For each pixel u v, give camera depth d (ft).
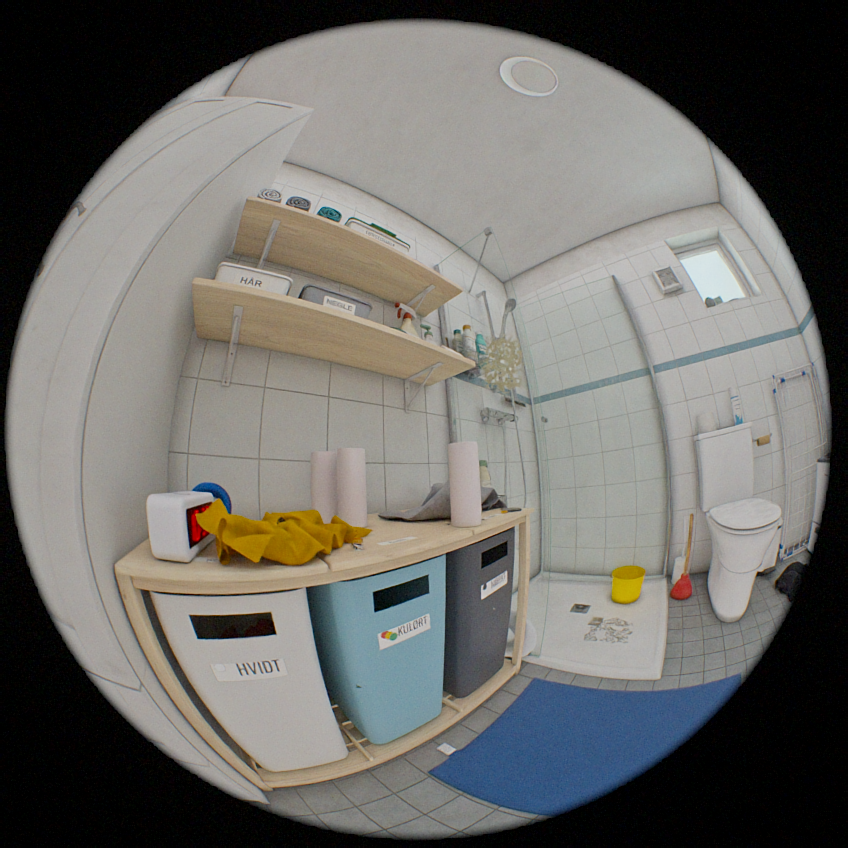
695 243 2.065
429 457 3.181
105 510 0.393
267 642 0.737
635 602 2.320
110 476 0.470
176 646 0.432
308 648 0.855
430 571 1.417
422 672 1.211
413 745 0.852
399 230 3.701
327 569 0.908
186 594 0.979
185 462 1.460
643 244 3.035
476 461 1.721
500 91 1.025
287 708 0.623
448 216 4.089
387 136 2.144
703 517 2.264
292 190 2.341
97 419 0.376
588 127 1.195
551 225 3.963
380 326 2.008
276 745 0.417
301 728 0.592
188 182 0.430
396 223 3.715
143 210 0.299
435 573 1.439
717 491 1.916
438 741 0.941
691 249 2.244
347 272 2.559
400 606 1.234
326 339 2.063
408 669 1.155
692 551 2.280
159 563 0.512
